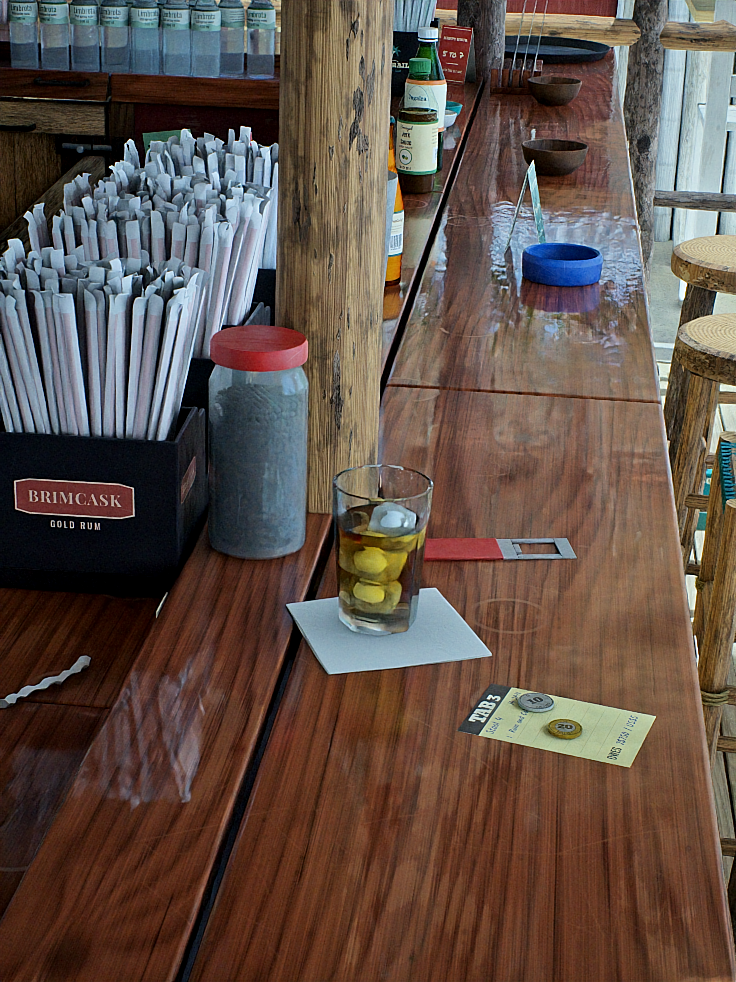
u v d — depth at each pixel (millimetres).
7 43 4246
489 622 1359
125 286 1371
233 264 1633
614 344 2060
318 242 1476
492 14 3919
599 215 2691
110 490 1430
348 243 1479
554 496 1607
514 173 2967
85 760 1151
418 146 2754
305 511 1559
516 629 1349
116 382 1402
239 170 1886
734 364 3299
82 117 4149
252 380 1774
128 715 1207
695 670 1298
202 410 1529
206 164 1912
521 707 1232
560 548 1491
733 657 3955
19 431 1430
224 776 1137
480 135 3285
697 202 5745
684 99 7437
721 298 6799
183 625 1338
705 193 5750
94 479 1428
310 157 1454
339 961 961
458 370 1949
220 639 1319
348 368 1518
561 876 1043
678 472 3432
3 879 1093
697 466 3672
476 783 1138
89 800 1105
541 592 1413
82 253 1446
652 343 2073
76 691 1321
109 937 975
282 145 1473
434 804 1112
